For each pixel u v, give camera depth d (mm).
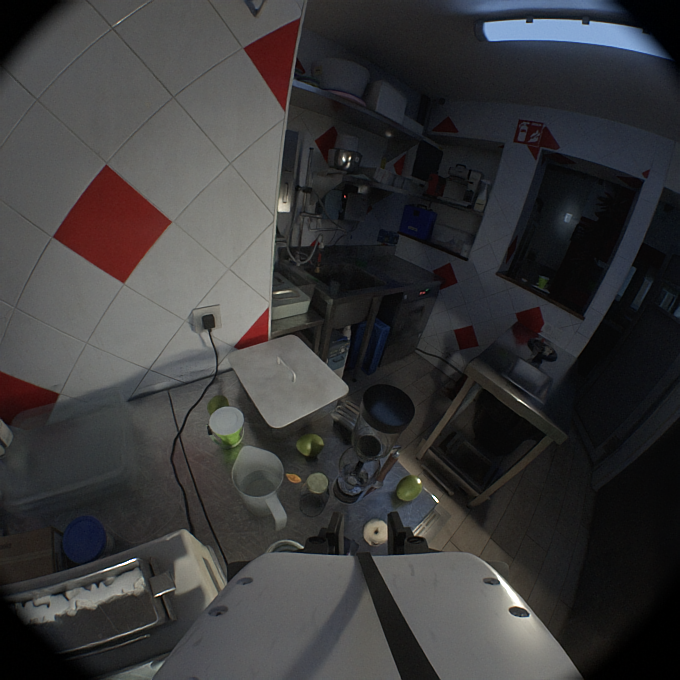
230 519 441
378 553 430
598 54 460
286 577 63
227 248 639
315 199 1645
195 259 597
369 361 2269
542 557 951
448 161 2133
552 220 3254
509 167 1494
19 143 213
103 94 276
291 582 60
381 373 2259
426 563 71
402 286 1772
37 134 231
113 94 288
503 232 1682
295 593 54
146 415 598
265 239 697
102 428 519
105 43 216
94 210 384
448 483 1401
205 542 387
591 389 1804
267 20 356
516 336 1498
